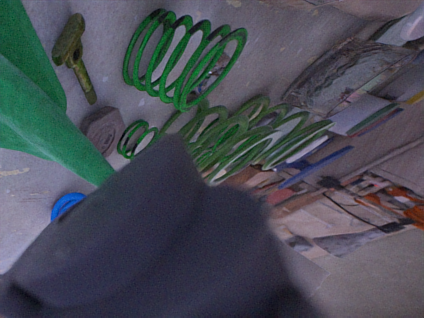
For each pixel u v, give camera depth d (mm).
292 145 277
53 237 53
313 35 240
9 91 105
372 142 623
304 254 1815
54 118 106
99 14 141
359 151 647
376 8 222
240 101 296
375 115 444
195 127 289
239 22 188
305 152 577
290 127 428
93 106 204
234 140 222
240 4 174
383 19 245
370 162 638
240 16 184
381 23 271
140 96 216
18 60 144
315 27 231
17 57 142
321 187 737
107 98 202
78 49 145
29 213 331
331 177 710
